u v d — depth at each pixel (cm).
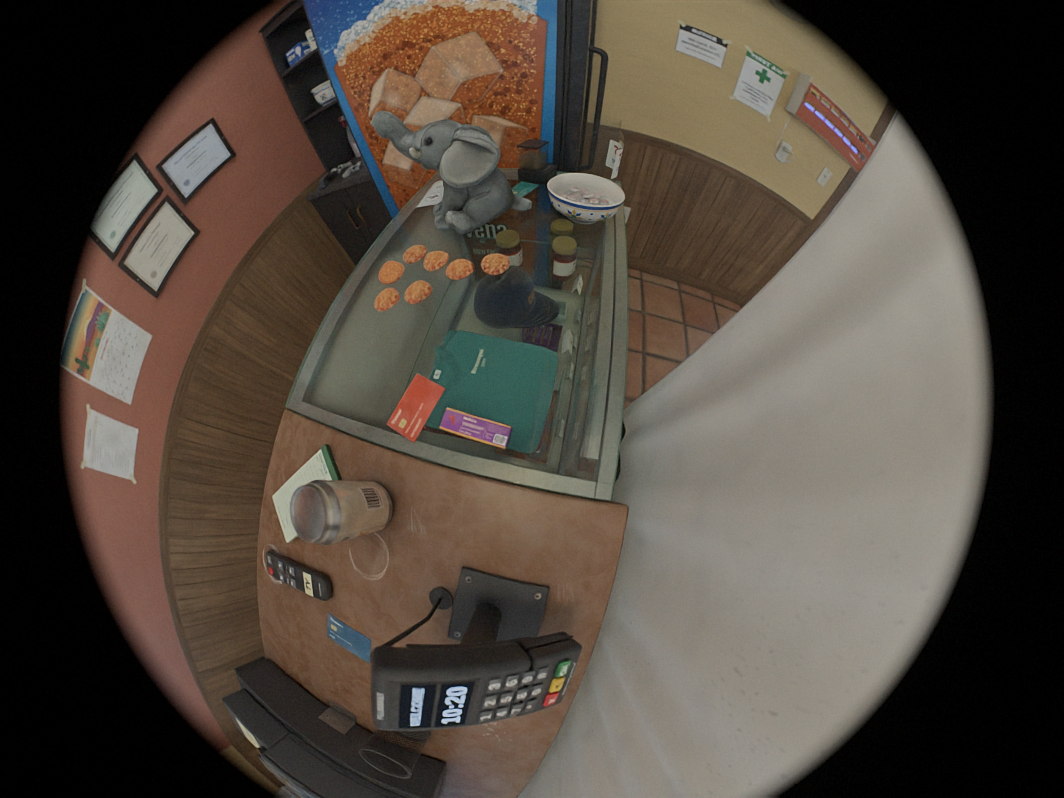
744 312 16.4
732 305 147.7
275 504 25.8
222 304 51.5
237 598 48.0
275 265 73.8
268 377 86.5
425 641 21.1
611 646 23.1
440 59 22.0
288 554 23.9
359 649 19.6
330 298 118.4
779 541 8.8
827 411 8.0
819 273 7.9
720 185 77.9
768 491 11.2
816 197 47.0
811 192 47.1
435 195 49.4
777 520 9.6
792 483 9.4
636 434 40.6
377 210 86.5
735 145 53.9
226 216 36.8
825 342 7.9
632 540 32.2
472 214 38.6
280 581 22.0
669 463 28.0
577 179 40.8
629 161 86.8
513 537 25.9
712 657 9.0
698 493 19.3
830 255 6.5
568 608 22.8
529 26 14.3
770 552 9.2
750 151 52.0
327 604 21.8
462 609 22.5
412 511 26.9
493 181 34.7
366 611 22.1
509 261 38.7
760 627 7.3
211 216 29.4
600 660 24.6
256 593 62.7
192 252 27.9
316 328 113.6
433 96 32.5
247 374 73.2
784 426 11.6
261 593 20.4
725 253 115.5
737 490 14.4
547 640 15.0
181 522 29.9
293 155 51.6
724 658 8.0
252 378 76.5
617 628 25.2
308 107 37.4
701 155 68.0
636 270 156.8
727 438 18.0
